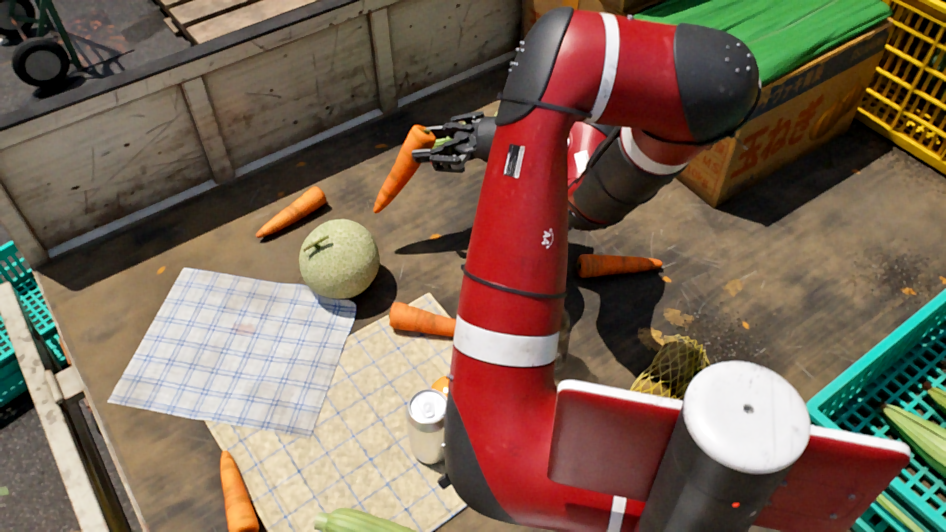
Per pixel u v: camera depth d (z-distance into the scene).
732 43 0.719
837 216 1.472
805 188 1.523
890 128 1.595
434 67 1.703
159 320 1.326
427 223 1.472
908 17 1.464
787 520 0.644
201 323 1.320
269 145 1.569
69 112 1.267
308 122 1.591
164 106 1.376
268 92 1.487
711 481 0.519
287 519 1.091
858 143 1.609
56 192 1.357
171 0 2.978
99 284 1.382
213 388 1.236
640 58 0.701
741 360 1.261
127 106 1.334
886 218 1.467
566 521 0.749
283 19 1.410
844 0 1.455
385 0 1.497
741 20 1.421
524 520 0.766
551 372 0.775
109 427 1.194
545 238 0.724
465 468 0.765
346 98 1.610
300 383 1.236
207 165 1.510
